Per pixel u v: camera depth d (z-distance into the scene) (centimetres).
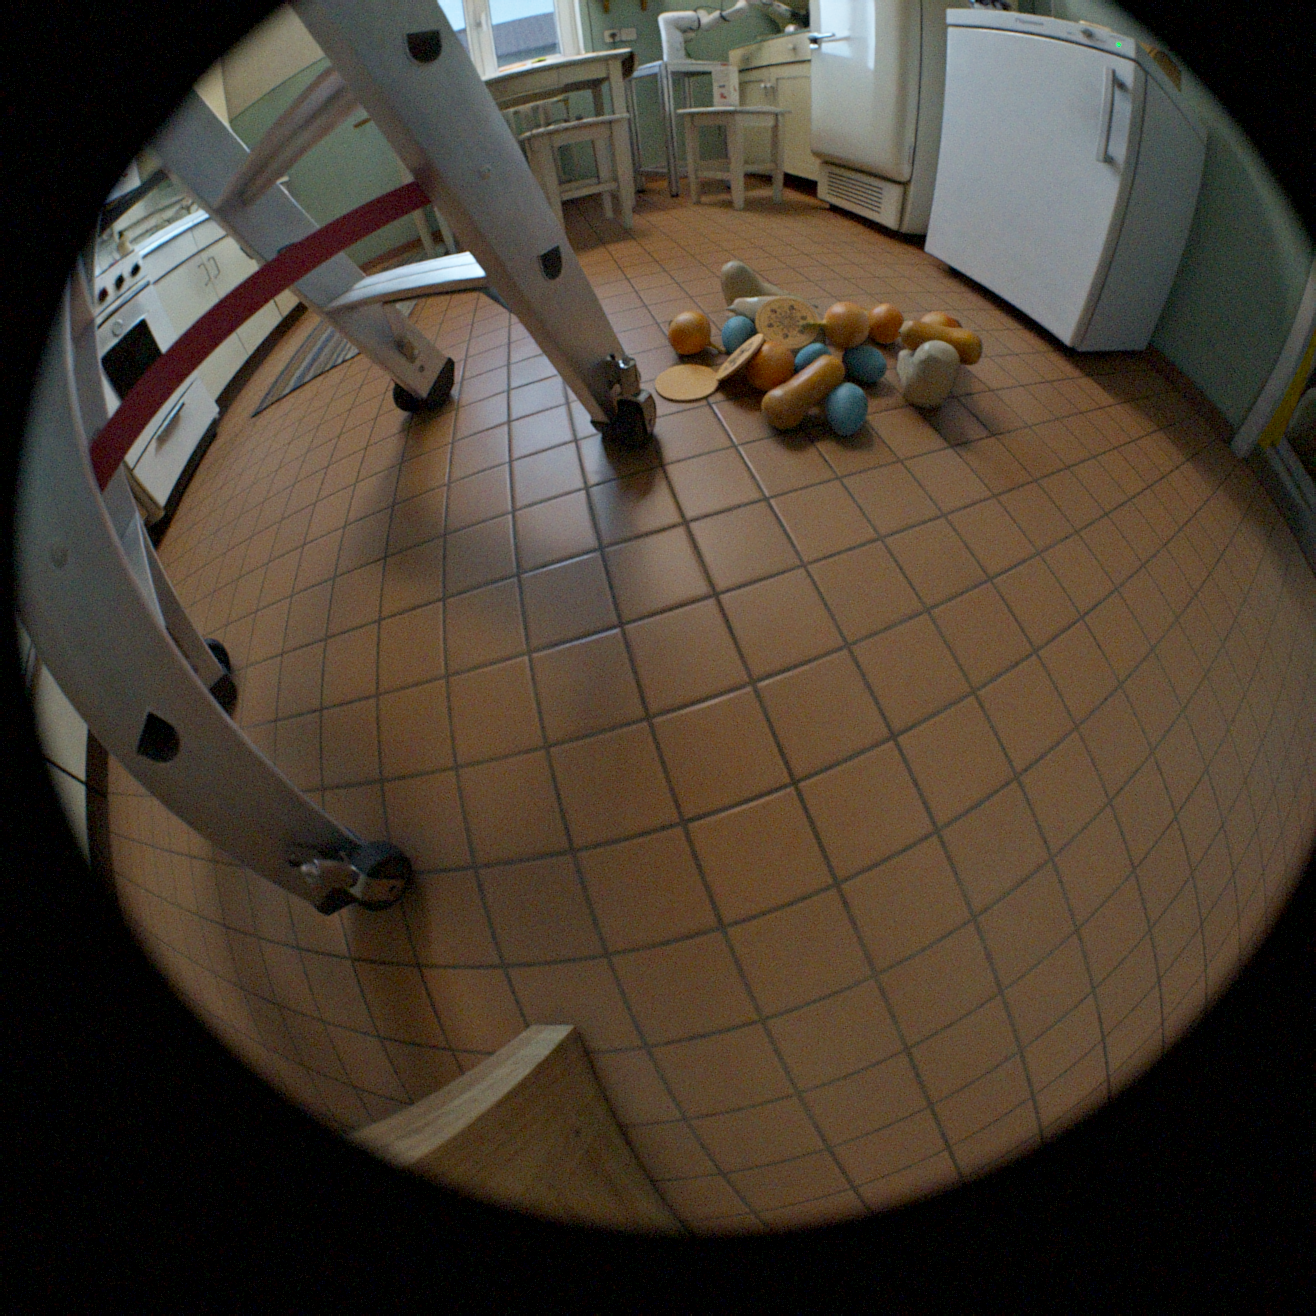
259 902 22.4
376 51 9.0
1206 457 56.8
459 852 31.1
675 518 51.9
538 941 26.6
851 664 40.6
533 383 71.4
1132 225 43.5
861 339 61.4
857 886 28.7
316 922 23.4
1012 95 43.4
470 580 48.5
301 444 71.9
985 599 43.2
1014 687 37.1
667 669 41.5
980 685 37.8
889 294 88.5
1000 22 28.0
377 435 68.4
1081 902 22.5
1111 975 15.3
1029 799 30.4
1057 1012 15.3
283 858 18.2
